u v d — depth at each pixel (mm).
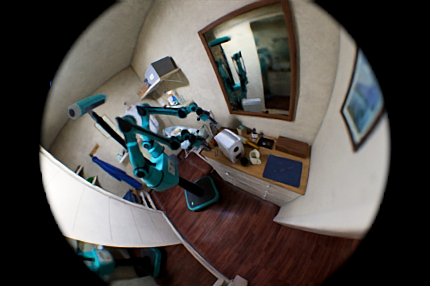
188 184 1181
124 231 580
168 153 2383
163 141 565
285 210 742
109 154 1292
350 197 104
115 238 424
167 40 553
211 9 262
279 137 749
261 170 703
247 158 821
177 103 1202
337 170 208
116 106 1220
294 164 608
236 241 993
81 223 239
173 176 877
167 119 2139
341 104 212
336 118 262
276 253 695
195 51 576
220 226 1212
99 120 399
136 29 434
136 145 492
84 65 295
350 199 102
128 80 1226
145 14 309
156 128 1837
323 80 282
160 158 879
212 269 728
